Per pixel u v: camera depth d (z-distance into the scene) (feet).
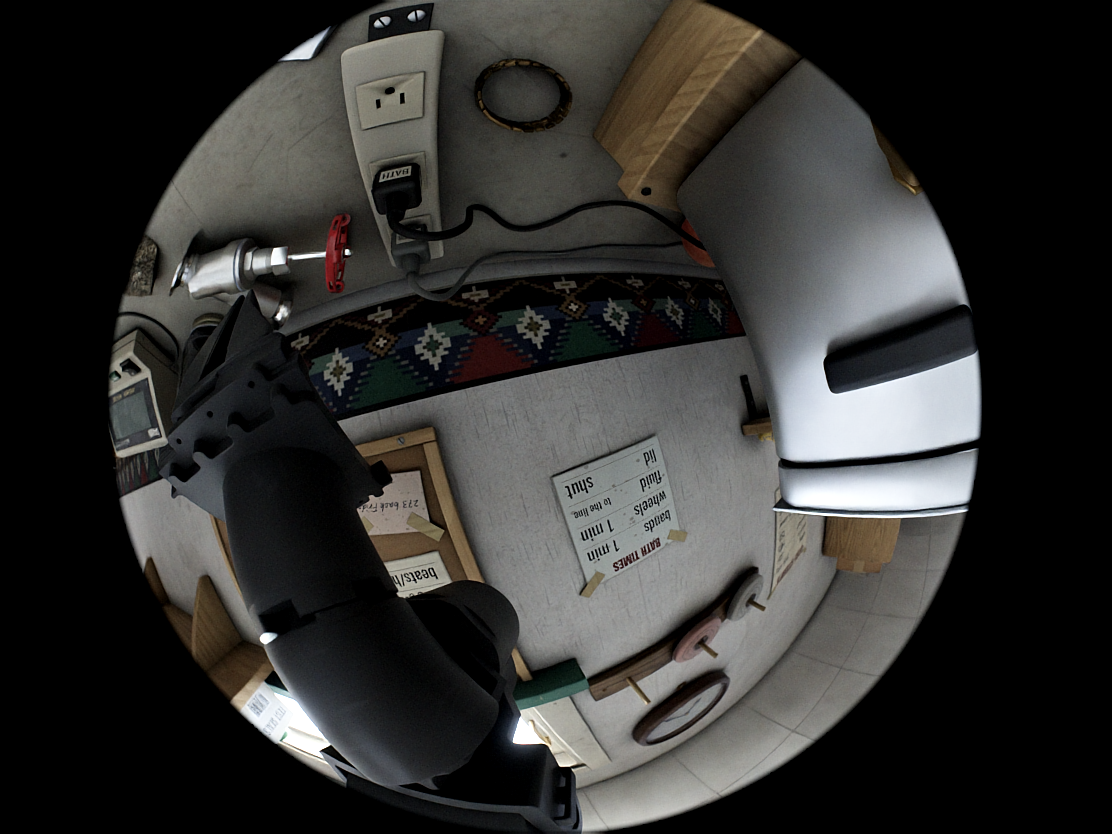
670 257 1.149
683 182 0.319
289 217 0.328
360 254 0.612
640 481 0.940
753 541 1.092
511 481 0.834
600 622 0.810
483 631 0.245
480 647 0.229
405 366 0.806
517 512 0.821
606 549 0.861
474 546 0.764
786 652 1.139
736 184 0.228
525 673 0.647
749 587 0.871
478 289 0.917
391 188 0.304
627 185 0.382
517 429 0.869
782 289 0.242
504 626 0.296
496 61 0.174
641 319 1.086
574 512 0.857
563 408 0.921
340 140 0.226
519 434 0.867
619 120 0.324
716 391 1.145
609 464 0.919
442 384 0.829
